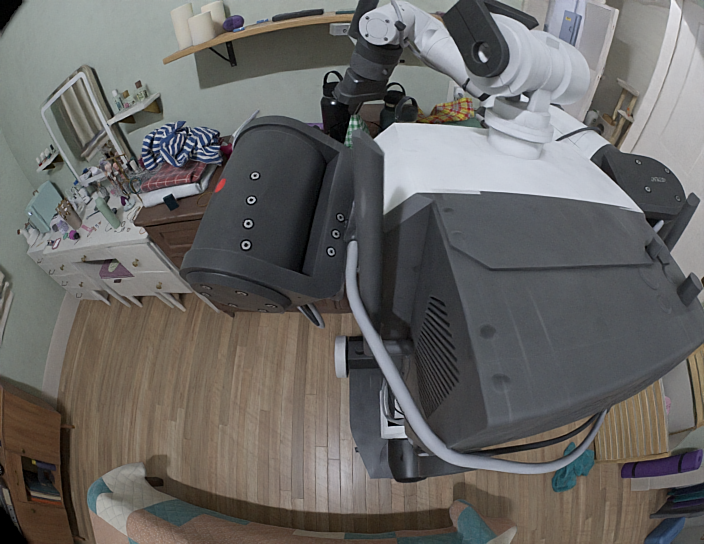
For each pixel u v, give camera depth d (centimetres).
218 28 55.3
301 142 20.5
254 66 76.2
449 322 11.8
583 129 26.3
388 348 22.0
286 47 71.9
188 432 107.3
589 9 138.2
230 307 130.3
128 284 117.8
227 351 134.1
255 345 136.7
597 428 15.1
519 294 10.3
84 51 40.9
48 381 92.3
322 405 120.6
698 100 35.7
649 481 60.0
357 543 61.7
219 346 135.5
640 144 87.9
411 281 19.4
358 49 39.5
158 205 75.2
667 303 9.0
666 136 66.7
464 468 33.3
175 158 72.1
